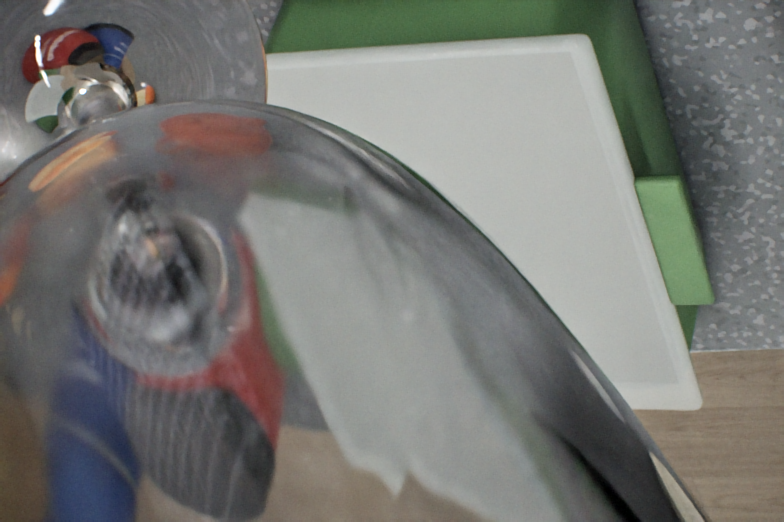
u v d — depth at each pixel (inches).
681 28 24.88
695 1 24.39
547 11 22.77
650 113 25.19
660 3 24.60
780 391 92.71
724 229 28.13
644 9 24.78
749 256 28.49
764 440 96.81
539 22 22.66
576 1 22.98
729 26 24.58
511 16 22.89
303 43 23.99
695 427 97.58
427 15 23.49
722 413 95.79
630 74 24.21
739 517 104.04
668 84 25.86
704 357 92.11
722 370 92.60
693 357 92.37
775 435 96.13
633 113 24.33
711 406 95.53
